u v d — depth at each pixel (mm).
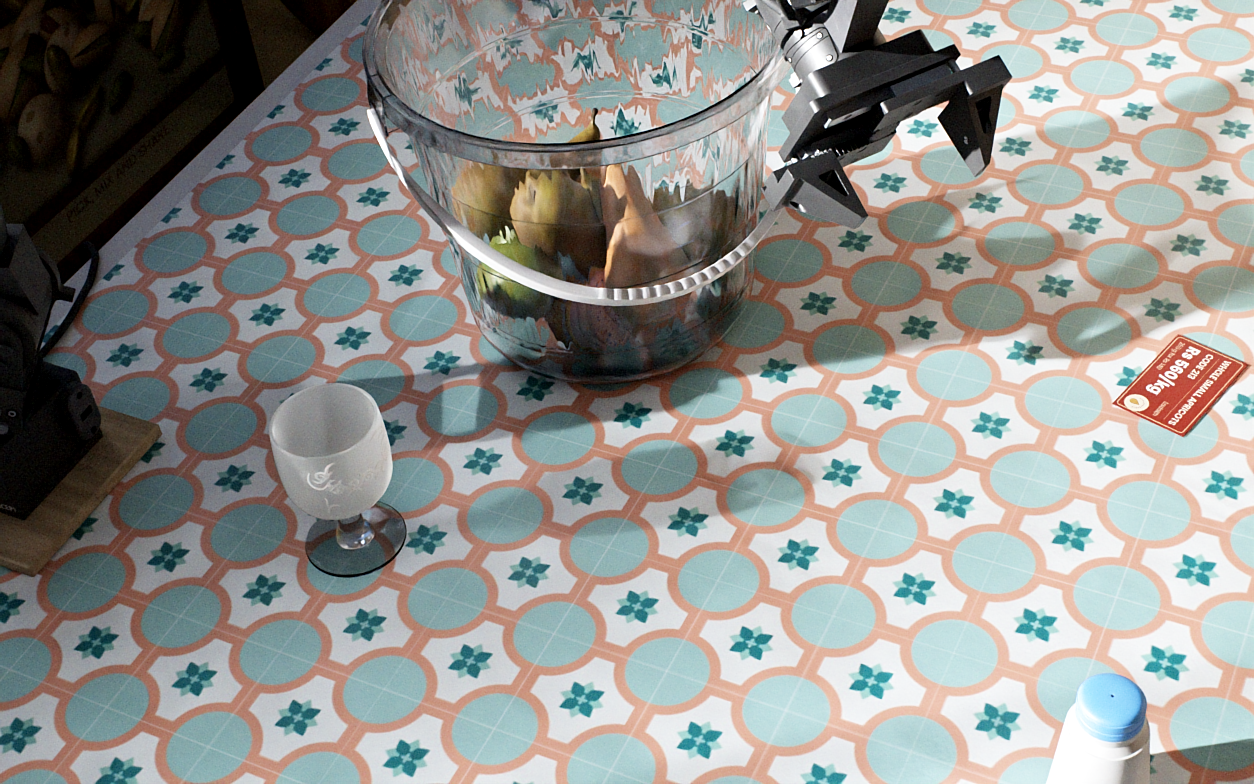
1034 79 1639
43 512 1331
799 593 1227
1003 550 1238
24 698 1221
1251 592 1193
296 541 1304
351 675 1210
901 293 1442
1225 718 1124
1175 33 1672
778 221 1522
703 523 1281
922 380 1367
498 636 1223
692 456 1330
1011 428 1322
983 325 1406
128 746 1184
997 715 1141
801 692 1167
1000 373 1365
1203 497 1257
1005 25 1707
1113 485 1273
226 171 1647
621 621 1223
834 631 1201
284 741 1175
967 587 1218
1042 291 1428
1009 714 1140
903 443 1321
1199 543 1227
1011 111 1606
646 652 1202
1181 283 1420
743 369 1394
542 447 1351
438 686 1197
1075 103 1606
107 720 1201
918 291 1442
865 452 1318
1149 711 1132
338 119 1692
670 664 1193
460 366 1425
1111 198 1505
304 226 1576
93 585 1290
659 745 1147
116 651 1244
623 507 1299
